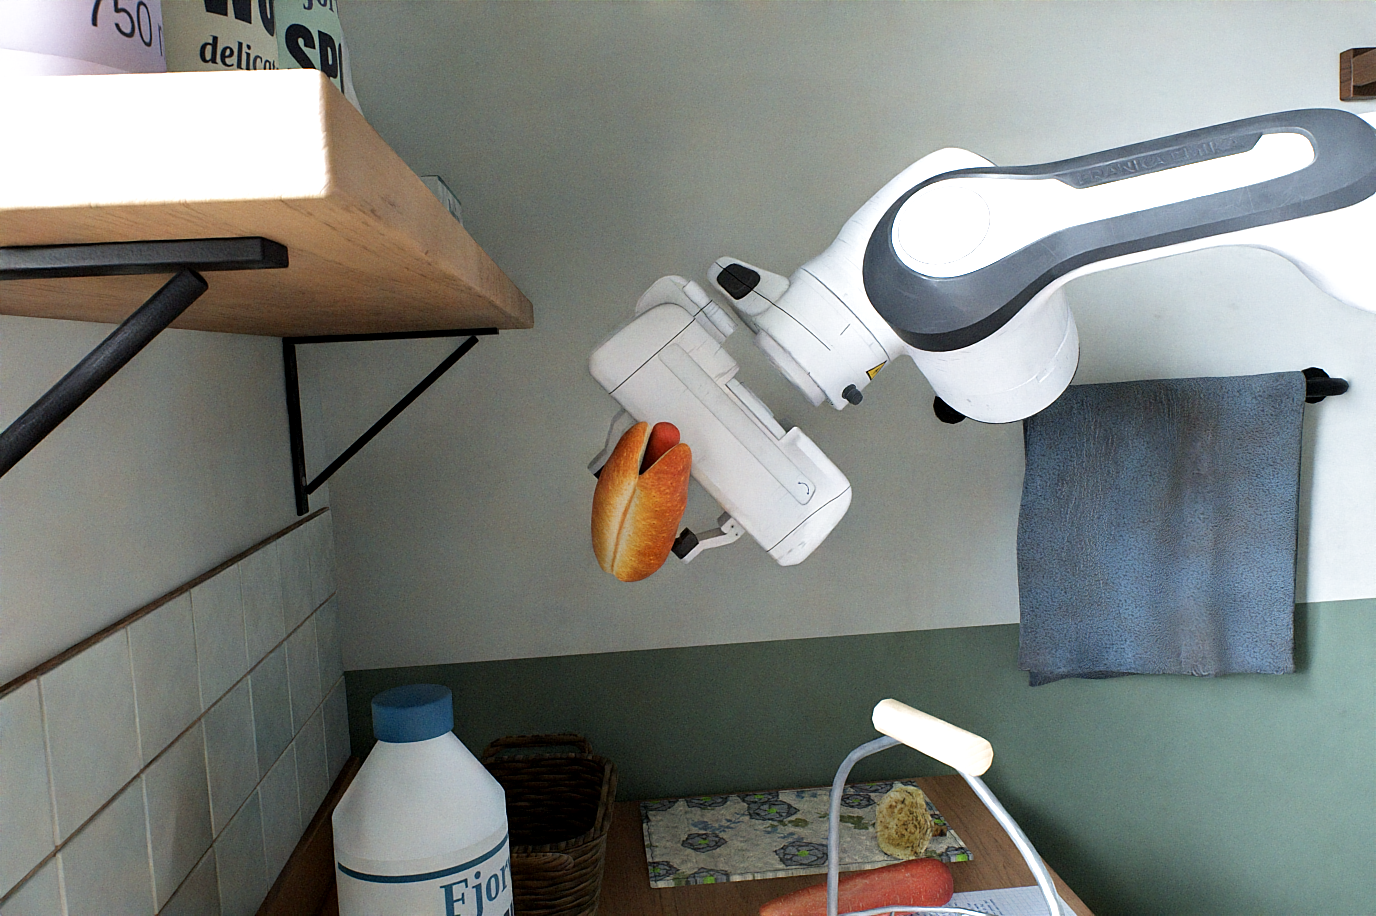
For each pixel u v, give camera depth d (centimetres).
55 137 21.4
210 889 71.8
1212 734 124.6
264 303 52.6
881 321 70.9
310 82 21.7
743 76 113.6
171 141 21.6
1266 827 126.2
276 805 87.1
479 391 114.3
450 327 95.6
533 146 112.5
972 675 121.6
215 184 21.7
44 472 54.9
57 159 21.4
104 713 58.1
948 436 118.9
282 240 28.6
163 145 21.6
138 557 65.6
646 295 72.7
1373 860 127.7
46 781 51.8
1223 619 115.5
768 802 112.9
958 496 119.6
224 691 76.7
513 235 113.1
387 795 65.1
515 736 108.0
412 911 64.2
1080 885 124.9
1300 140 55.8
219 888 73.6
